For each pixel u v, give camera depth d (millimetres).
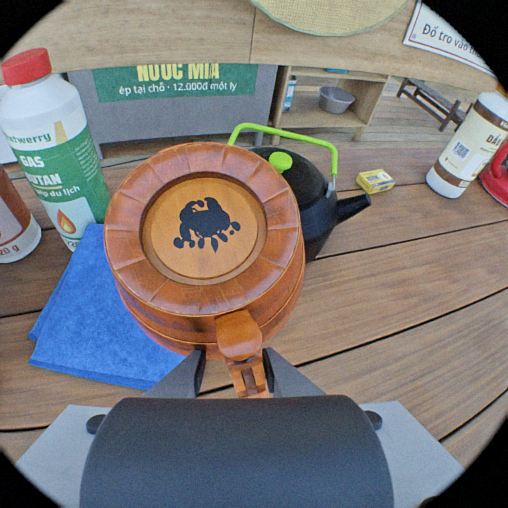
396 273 358
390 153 551
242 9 283
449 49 372
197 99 1599
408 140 2417
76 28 248
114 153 1788
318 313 310
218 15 283
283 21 265
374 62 377
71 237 289
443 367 284
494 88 461
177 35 289
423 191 484
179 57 310
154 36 283
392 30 339
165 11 265
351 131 2351
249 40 315
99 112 1484
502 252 413
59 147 208
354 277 346
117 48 281
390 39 350
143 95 1485
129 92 1447
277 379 111
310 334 294
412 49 369
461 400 262
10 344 247
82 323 263
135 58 296
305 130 2250
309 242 298
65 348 247
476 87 453
